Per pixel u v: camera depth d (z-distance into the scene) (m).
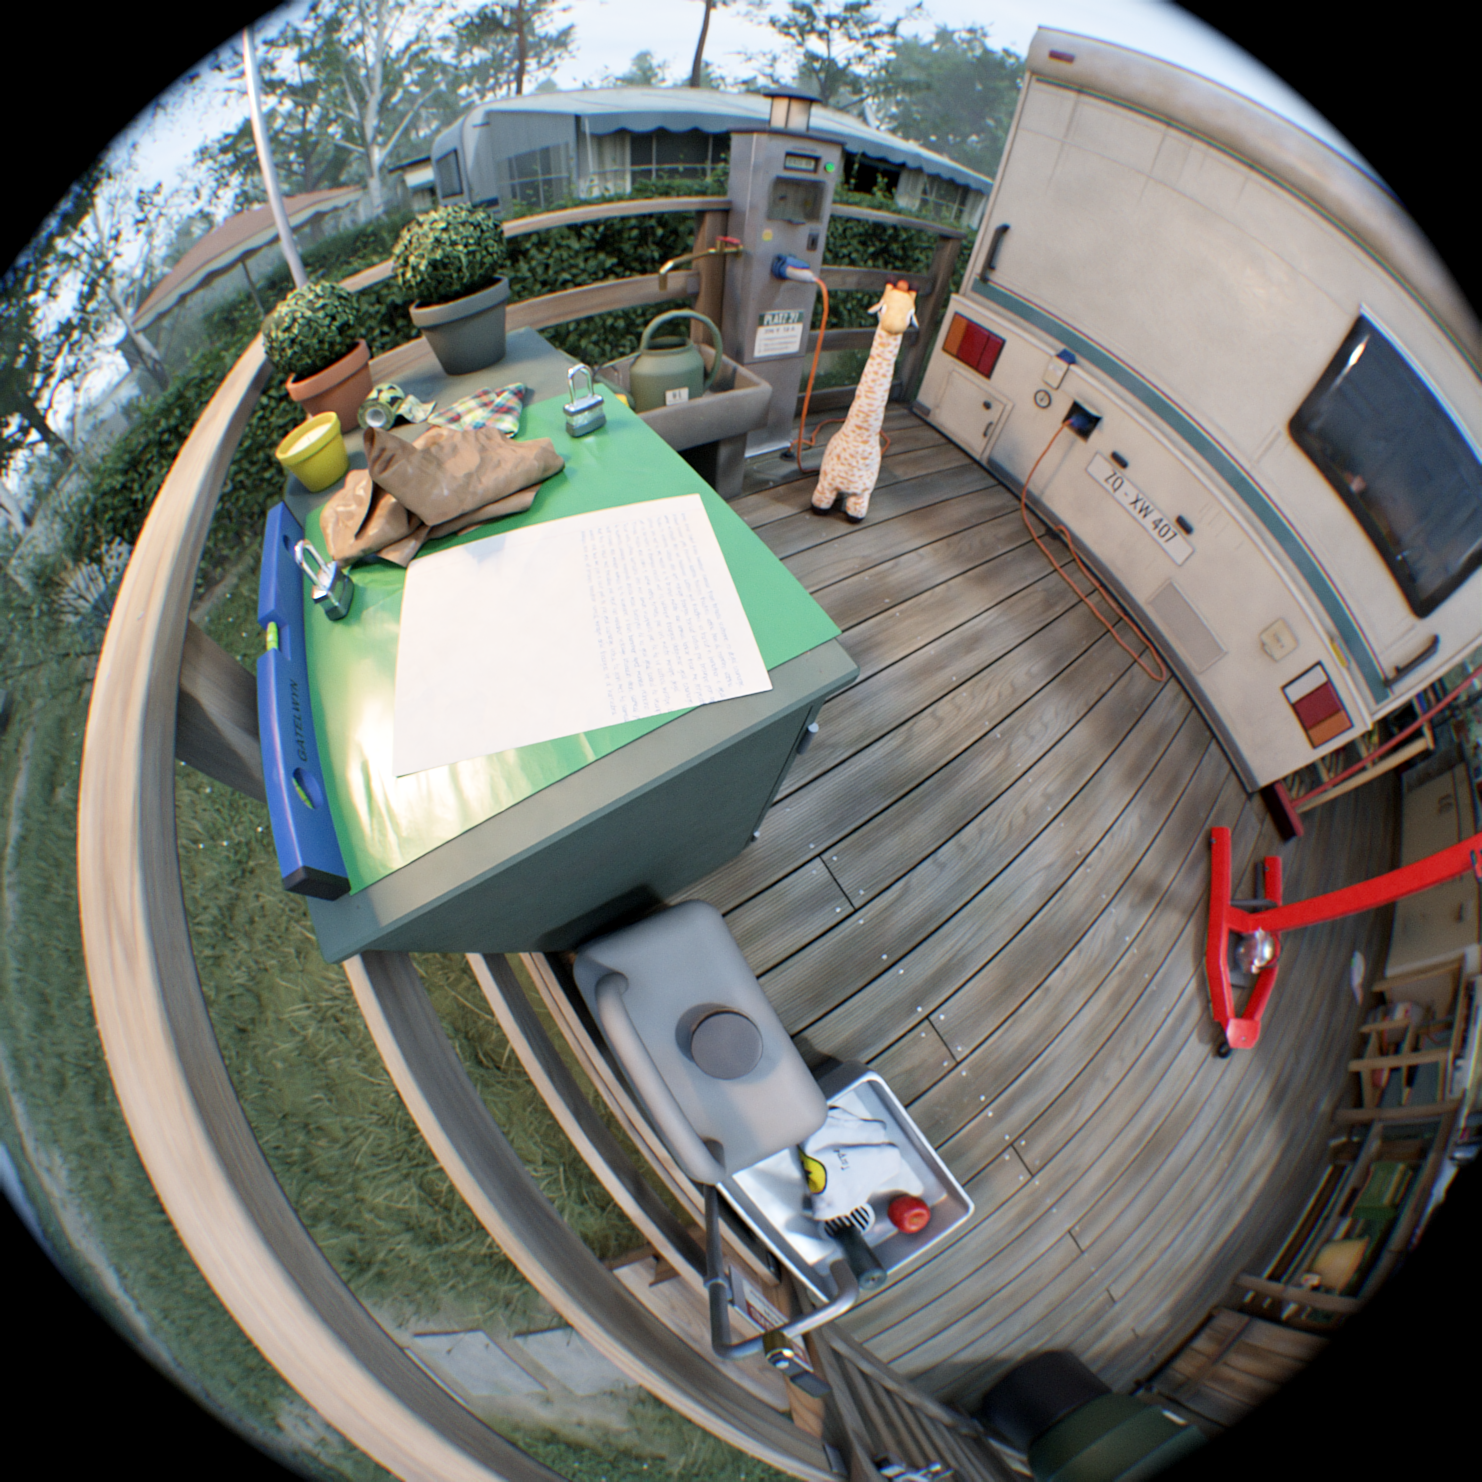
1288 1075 0.702
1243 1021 0.759
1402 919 0.746
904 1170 0.653
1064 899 1.015
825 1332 0.433
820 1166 0.623
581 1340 0.725
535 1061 0.512
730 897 0.992
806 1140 0.650
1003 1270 0.592
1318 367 0.367
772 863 1.026
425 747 0.307
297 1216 0.082
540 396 0.503
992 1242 0.639
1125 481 1.202
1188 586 1.169
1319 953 0.899
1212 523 0.978
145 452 1.024
